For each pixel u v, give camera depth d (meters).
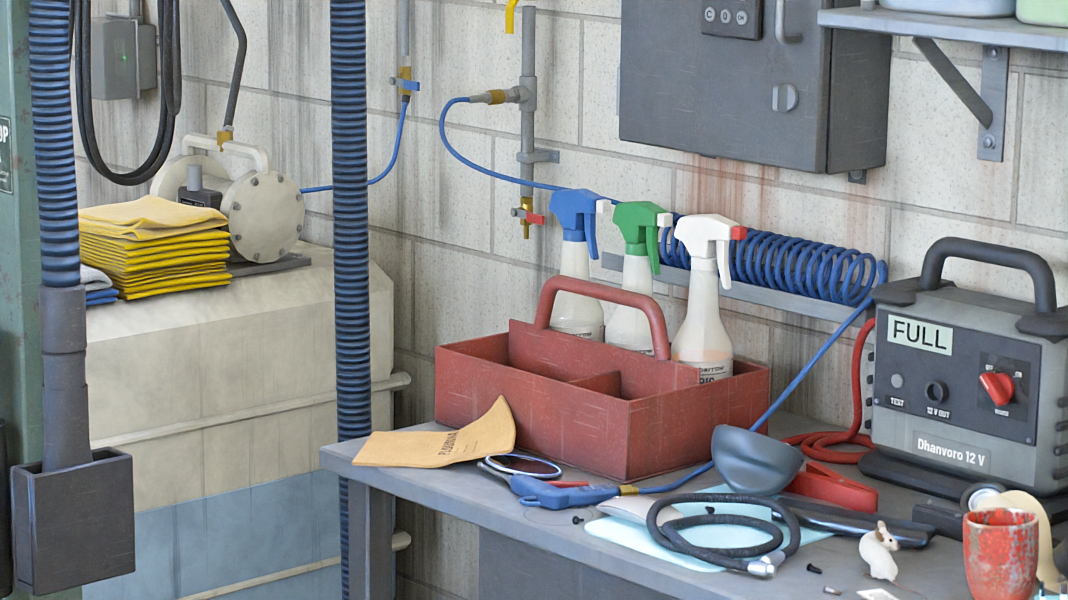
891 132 3.085
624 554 2.653
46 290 2.875
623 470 2.914
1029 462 2.763
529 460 2.978
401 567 4.033
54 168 2.841
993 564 2.463
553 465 2.976
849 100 3.021
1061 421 2.744
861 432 3.198
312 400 3.683
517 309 3.705
